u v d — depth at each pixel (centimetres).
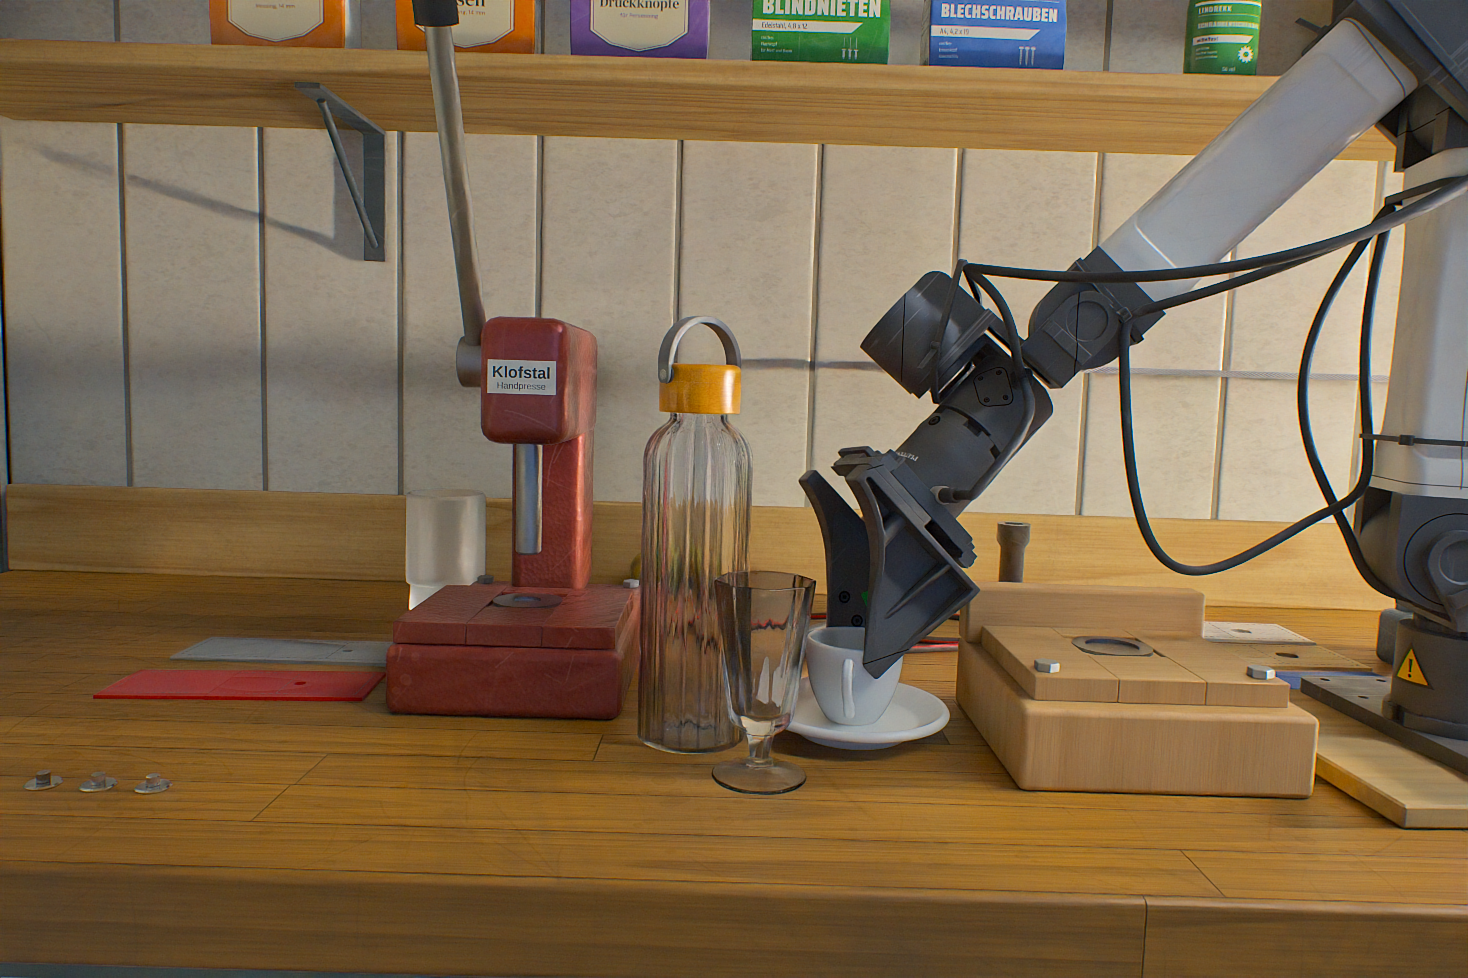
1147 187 103.0
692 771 55.9
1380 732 62.1
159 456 106.0
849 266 103.9
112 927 43.2
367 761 55.9
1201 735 54.1
